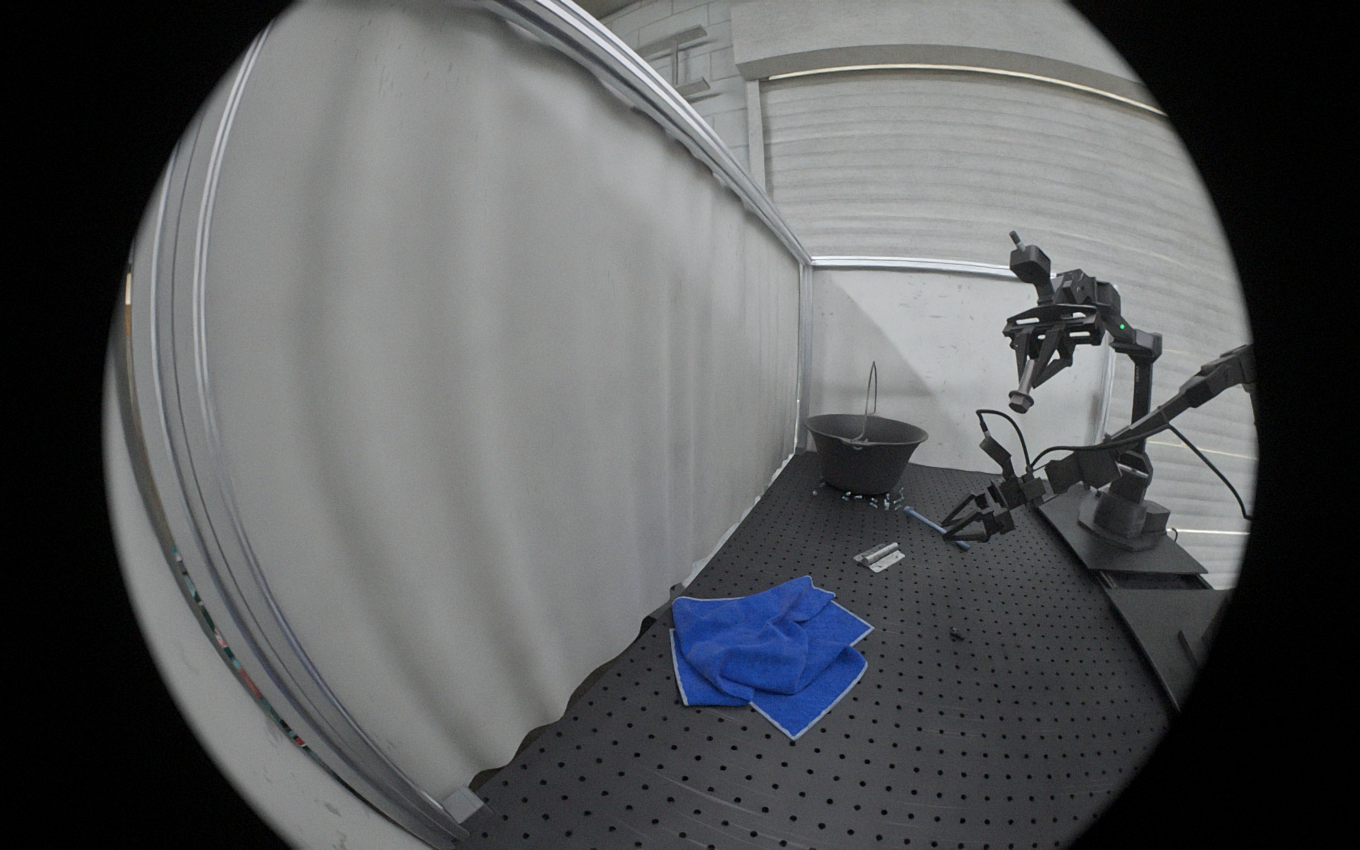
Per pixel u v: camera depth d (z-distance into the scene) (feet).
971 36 1.633
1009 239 2.608
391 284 0.502
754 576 1.759
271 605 0.255
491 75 0.513
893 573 1.659
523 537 0.845
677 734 0.890
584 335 0.956
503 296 0.728
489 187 0.623
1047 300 0.963
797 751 0.793
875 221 3.311
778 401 3.076
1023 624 1.069
